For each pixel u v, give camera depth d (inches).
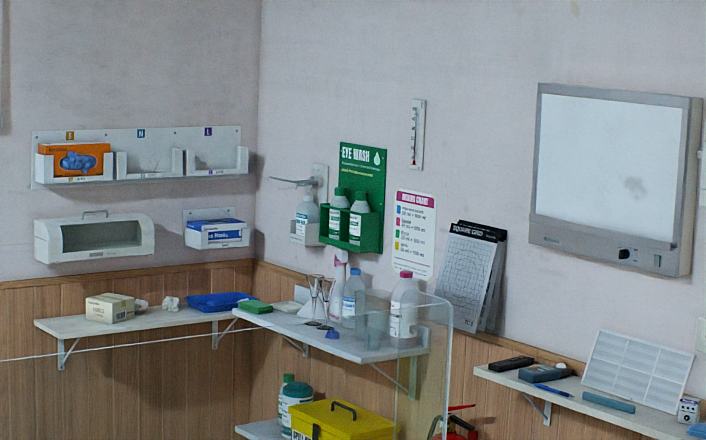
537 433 139.19
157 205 173.48
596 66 129.00
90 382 170.88
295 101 173.36
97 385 171.62
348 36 162.68
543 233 133.68
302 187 173.40
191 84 173.71
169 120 172.51
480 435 146.89
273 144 178.48
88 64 163.71
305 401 167.04
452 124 147.70
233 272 182.49
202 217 178.05
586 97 127.34
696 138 118.42
